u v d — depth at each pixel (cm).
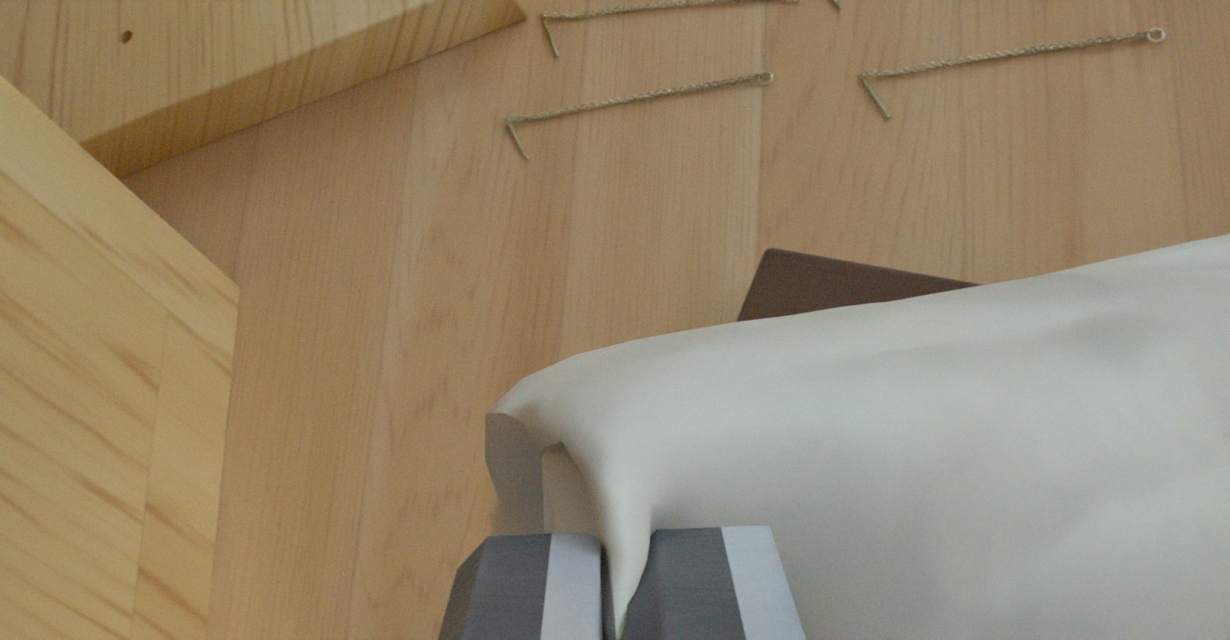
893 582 14.1
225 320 48.3
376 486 45.0
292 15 50.4
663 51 47.4
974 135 42.9
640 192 45.8
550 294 45.5
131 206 45.5
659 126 46.5
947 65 44.0
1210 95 41.1
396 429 45.5
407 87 50.2
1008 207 41.8
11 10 55.2
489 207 47.4
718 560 12.0
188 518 45.1
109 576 42.0
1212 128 40.7
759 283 41.9
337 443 46.0
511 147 48.0
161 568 43.8
